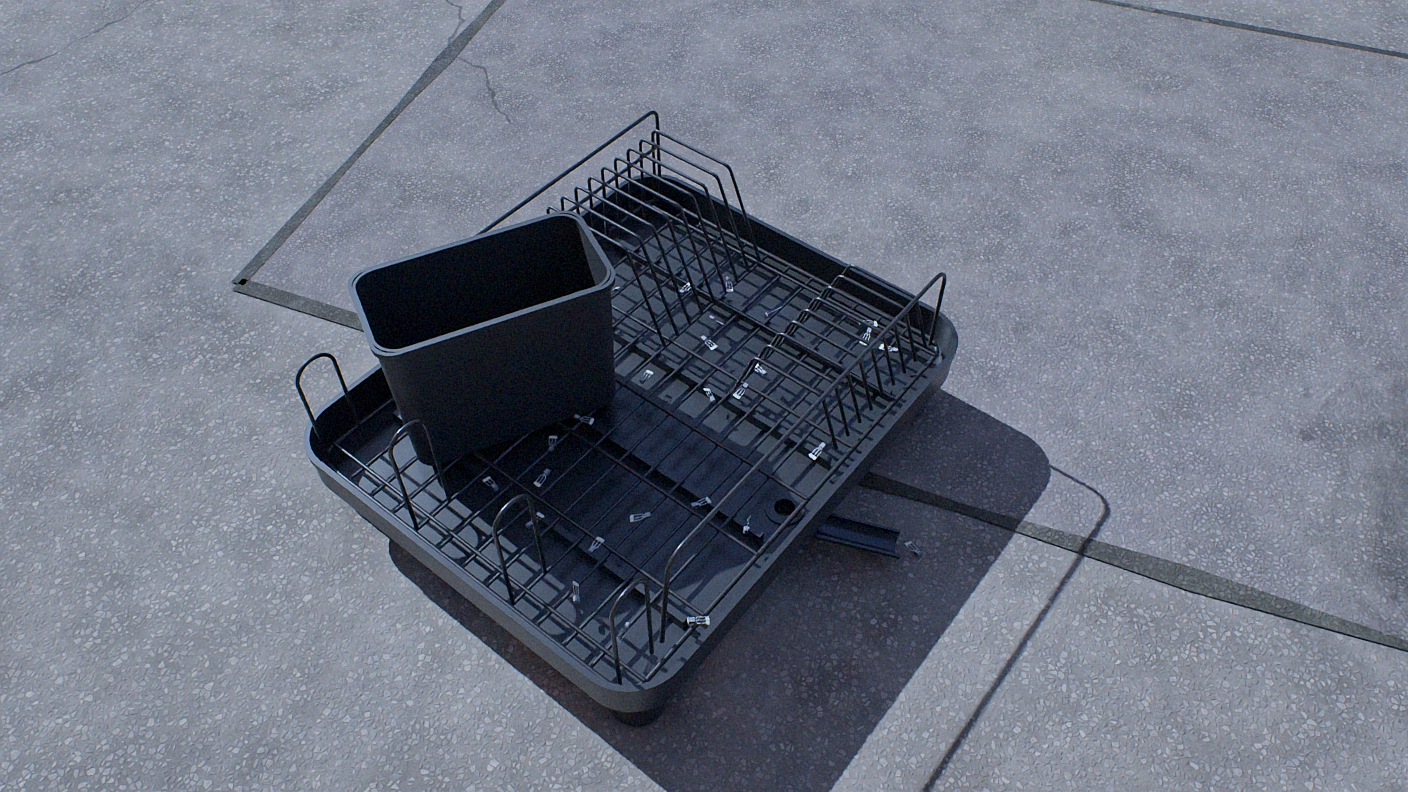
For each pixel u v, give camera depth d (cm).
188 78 146.1
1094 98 142.8
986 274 120.6
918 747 85.2
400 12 157.1
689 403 100.6
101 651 90.7
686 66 147.7
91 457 104.0
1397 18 156.0
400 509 92.8
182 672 89.4
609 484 94.5
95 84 145.2
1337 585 94.6
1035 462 103.4
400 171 132.7
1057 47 150.8
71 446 104.9
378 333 91.8
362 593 94.3
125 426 106.5
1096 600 93.8
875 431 98.4
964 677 89.1
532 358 89.1
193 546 97.4
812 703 87.6
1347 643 91.1
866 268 121.2
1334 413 107.4
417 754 84.9
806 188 130.5
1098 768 84.1
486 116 140.2
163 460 103.8
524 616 84.2
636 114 140.4
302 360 112.3
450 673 89.3
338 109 141.4
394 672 89.4
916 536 98.1
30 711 87.2
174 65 148.1
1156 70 147.1
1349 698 87.9
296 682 88.8
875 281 105.6
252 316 116.5
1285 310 116.9
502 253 92.5
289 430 106.2
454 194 129.8
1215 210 127.8
